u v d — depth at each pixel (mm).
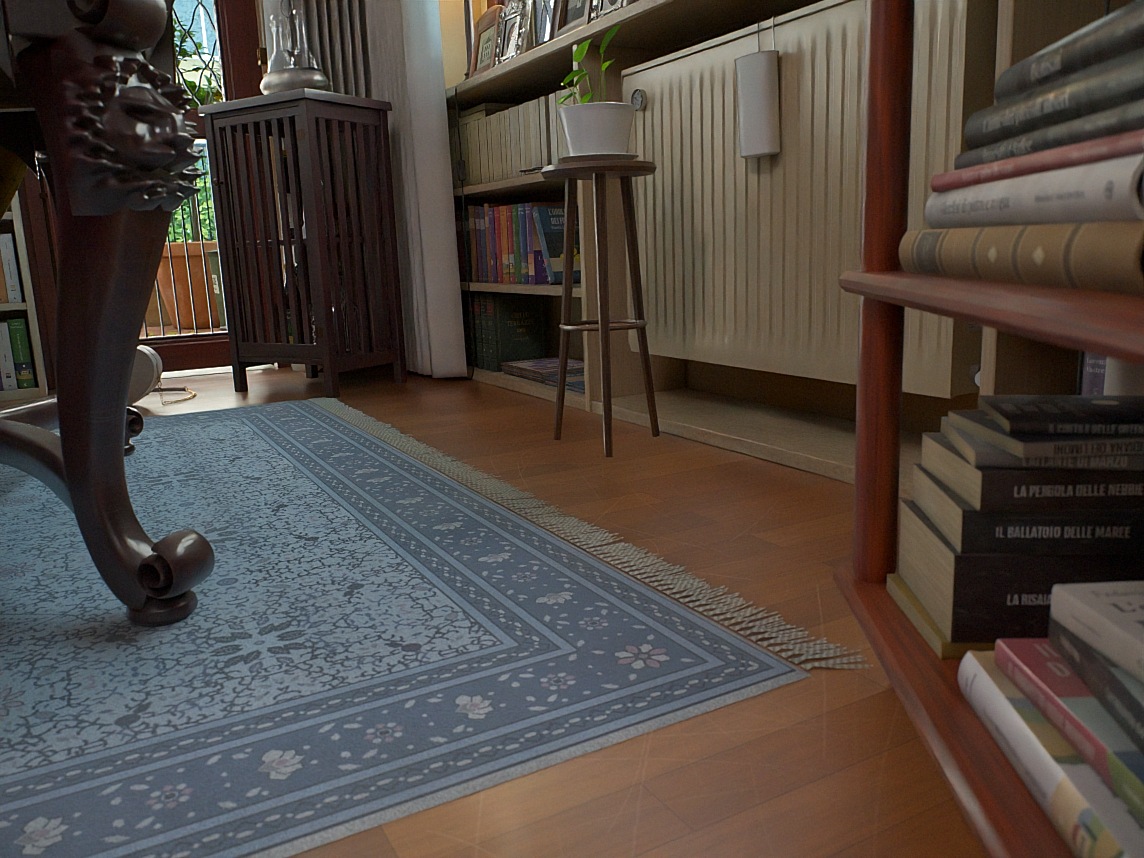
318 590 1087
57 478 1072
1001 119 567
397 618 995
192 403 2585
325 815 650
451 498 1468
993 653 579
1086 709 473
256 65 3143
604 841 617
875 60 713
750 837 615
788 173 1611
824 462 1525
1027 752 483
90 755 742
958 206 604
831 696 800
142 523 1396
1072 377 1305
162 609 992
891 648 667
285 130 2479
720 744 730
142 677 877
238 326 2725
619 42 2044
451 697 814
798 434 1726
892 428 764
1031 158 501
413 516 1377
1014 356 1233
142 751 745
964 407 1612
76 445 980
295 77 2584
